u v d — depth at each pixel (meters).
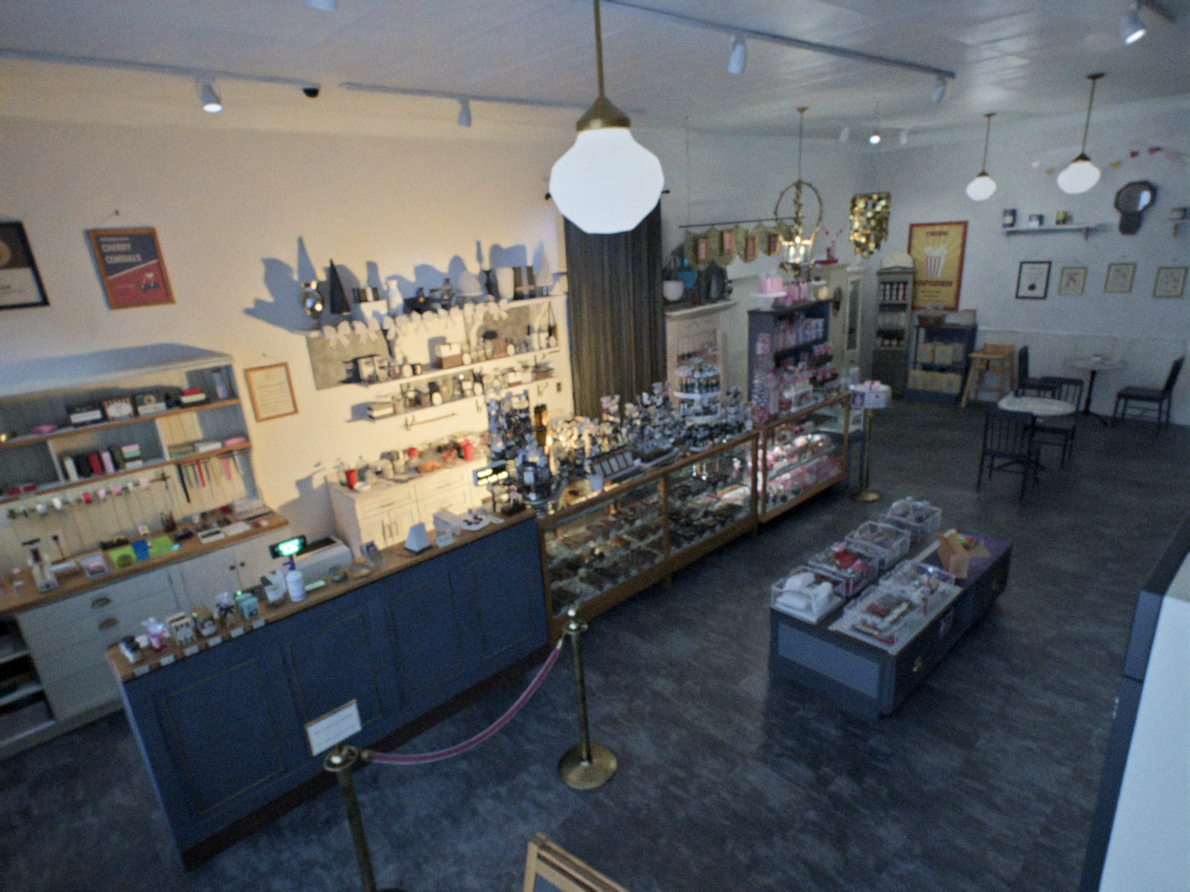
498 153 6.042
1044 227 8.697
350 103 4.758
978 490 6.790
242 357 4.955
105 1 2.616
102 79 3.766
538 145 6.308
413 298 5.707
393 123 5.303
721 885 2.990
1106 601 4.874
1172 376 7.888
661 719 3.993
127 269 4.398
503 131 5.980
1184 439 7.861
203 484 4.863
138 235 4.402
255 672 3.277
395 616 3.742
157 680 2.985
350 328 5.145
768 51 4.048
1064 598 4.939
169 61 3.481
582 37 3.459
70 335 4.275
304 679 3.454
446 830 3.354
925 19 3.610
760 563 5.697
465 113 4.683
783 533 6.203
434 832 3.347
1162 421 8.490
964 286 9.702
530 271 6.259
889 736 3.760
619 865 3.111
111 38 3.074
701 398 5.819
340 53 3.497
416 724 3.967
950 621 4.595
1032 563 5.432
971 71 5.185
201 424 4.847
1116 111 8.015
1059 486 6.824
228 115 4.567
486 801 3.505
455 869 3.148
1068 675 4.153
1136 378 8.572
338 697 3.604
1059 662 4.272
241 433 5.037
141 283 4.461
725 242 7.087
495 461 4.491
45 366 4.224
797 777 3.527
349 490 5.388
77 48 3.179
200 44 3.217
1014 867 2.997
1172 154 7.769
